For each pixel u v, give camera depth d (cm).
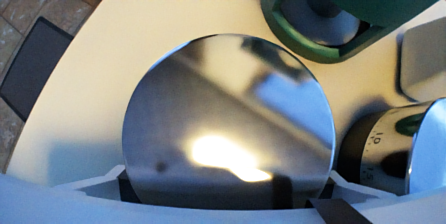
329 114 7.9
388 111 12.0
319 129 7.9
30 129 14.0
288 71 8.1
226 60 8.0
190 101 7.8
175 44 15.1
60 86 14.5
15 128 99.9
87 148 14.0
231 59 8.1
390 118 10.9
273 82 8.0
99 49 14.9
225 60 8.0
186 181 7.5
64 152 13.9
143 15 15.3
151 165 7.5
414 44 13.6
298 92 8.0
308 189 7.6
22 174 13.5
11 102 100.9
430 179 7.8
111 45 15.0
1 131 99.1
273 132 7.8
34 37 106.0
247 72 8.0
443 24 10.6
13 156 13.6
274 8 13.7
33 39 105.8
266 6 14.6
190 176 7.5
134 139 7.6
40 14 108.4
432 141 8.0
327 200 5.3
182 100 7.8
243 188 7.5
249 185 7.6
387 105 15.2
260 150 7.7
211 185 7.5
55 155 13.9
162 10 15.4
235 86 7.9
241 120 7.8
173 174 7.5
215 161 7.6
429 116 8.1
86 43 14.9
